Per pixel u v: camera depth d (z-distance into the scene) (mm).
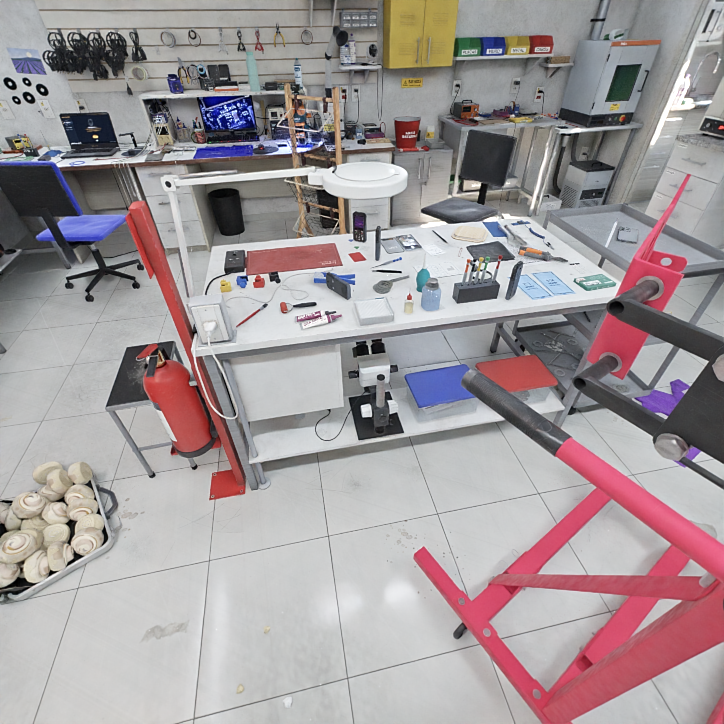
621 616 1224
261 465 1813
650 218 1801
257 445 1645
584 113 3591
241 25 3116
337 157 2832
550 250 1657
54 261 3431
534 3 3415
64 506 1589
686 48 3251
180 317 1159
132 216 962
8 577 1352
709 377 555
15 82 3087
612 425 1967
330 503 1664
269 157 3125
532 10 3443
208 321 1135
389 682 1213
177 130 3320
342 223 3146
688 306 2772
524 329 2346
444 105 3768
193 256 3478
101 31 2988
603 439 1903
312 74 3400
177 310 1143
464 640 1292
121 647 1291
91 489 1659
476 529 1572
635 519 1597
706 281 3028
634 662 701
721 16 3440
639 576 718
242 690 1194
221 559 1496
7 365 2378
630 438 1905
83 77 3129
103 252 3560
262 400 1434
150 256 1031
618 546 1516
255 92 3161
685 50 3259
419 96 3679
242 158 3093
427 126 3749
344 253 1663
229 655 1269
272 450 1624
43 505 1549
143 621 1346
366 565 1472
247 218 4063
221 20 3076
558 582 930
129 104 3302
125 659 1267
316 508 1648
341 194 840
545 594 1392
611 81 3388
